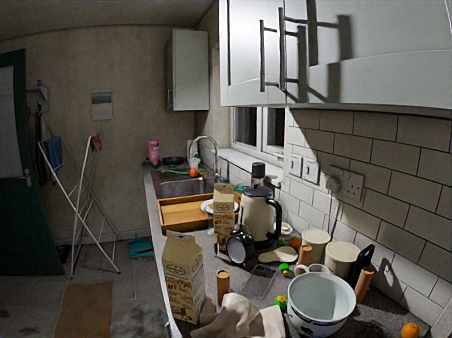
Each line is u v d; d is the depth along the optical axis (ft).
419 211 1.432
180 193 5.605
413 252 1.464
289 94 1.451
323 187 2.548
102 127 6.838
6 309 3.625
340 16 0.955
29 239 5.071
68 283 5.292
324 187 2.531
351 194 2.118
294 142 2.994
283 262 2.437
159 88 7.239
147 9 5.366
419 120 1.378
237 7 2.004
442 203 1.232
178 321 1.648
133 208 7.856
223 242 2.696
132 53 6.613
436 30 0.522
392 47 0.738
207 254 2.641
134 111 7.117
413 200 1.487
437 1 0.462
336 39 1.022
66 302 4.542
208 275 2.261
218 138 6.360
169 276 1.548
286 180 3.260
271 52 1.567
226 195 2.592
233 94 2.301
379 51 0.805
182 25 6.881
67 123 6.356
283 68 1.278
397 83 0.740
